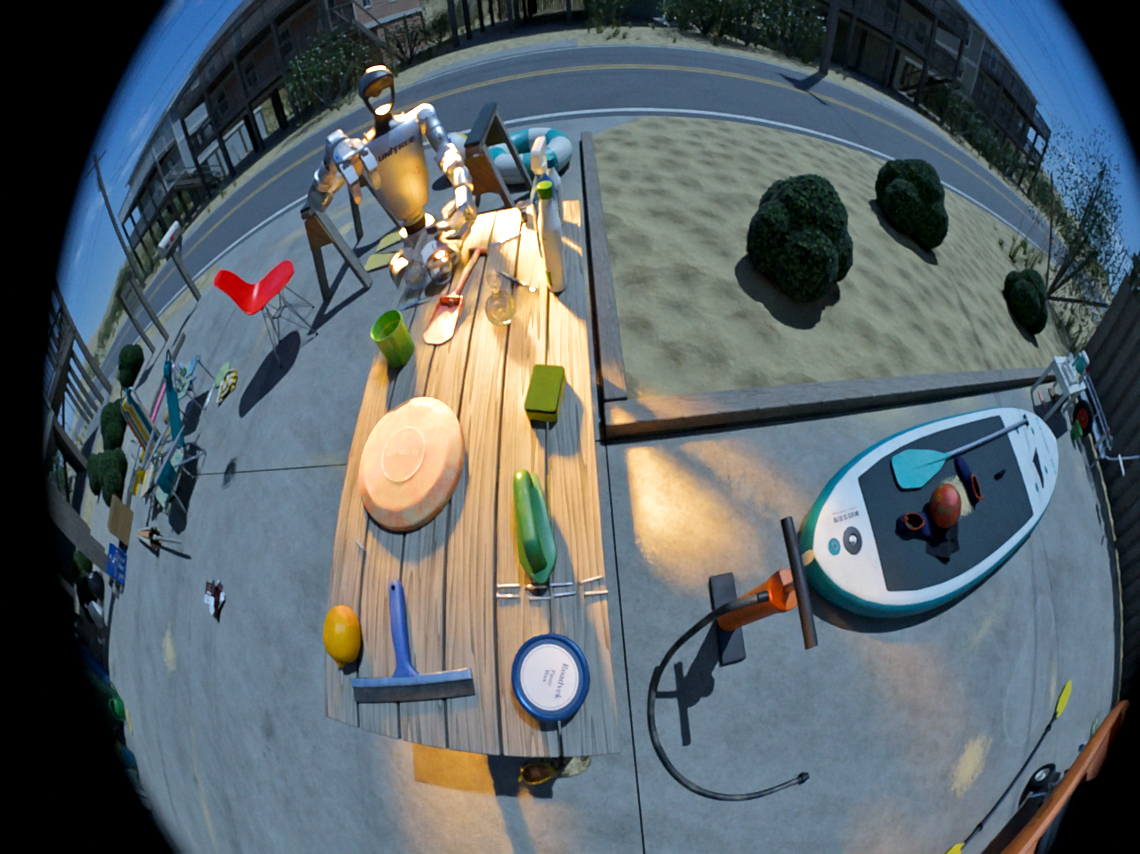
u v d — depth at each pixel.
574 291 0.860
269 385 1.802
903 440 1.387
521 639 0.507
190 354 2.137
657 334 1.875
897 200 2.407
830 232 1.677
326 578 1.251
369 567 0.547
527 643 0.459
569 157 2.768
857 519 1.227
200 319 2.454
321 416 1.667
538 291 0.864
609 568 1.332
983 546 1.081
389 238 2.465
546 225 0.723
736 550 1.350
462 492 0.622
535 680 0.435
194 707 0.658
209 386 1.854
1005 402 1.675
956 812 0.548
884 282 2.194
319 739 0.888
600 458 1.548
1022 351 1.984
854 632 1.147
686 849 0.806
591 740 0.435
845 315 1.985
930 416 1.624
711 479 1.495
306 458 1.539
